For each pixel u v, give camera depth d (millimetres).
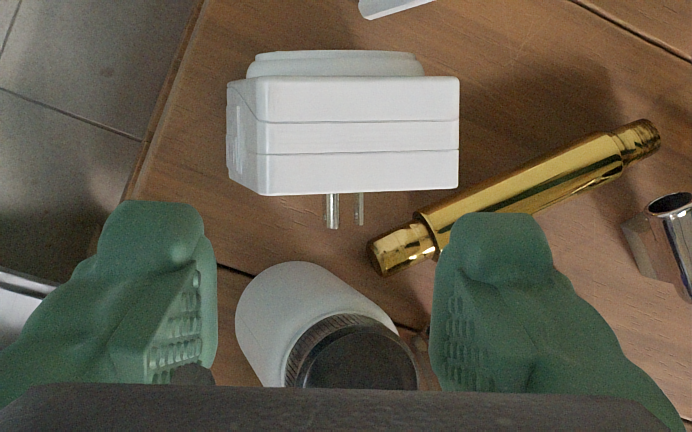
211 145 340
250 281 352
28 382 101
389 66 286
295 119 274
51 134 1052
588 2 384
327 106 276
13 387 100
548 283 132
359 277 367
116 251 129
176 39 1083
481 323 119
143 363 107
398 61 290
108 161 1077
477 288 129
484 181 364
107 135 1072
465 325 128
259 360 292
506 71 376
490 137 378
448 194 375
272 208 351
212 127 339
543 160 367
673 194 380
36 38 1032
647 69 398
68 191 1067
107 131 1072
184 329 126
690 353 428
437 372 145
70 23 1042
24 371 103
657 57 399
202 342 139
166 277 127
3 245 1051
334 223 323
